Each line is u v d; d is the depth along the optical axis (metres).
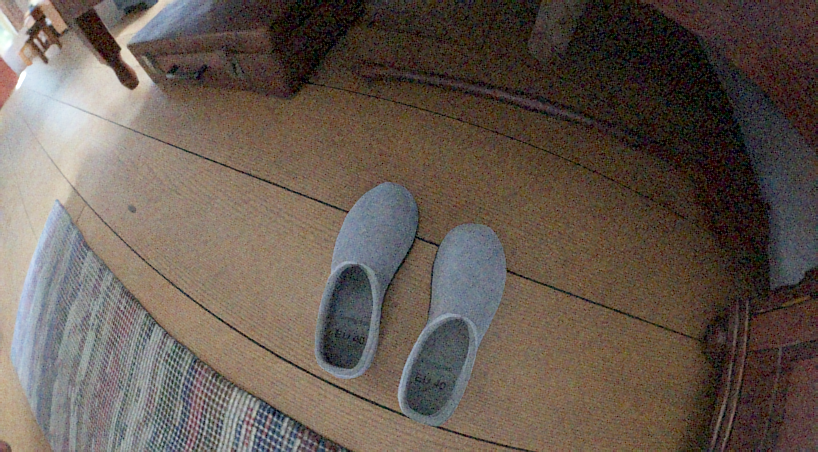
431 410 0.325
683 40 0.714
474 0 0.685
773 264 0.353
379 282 0.343
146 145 0.526
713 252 0.395
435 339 0.360
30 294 0.374
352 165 0.474
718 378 0.301
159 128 0.543
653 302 0.372
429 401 0.331
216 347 0.368
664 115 0.526
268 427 0.318
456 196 0.449
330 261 0.416
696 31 0.114
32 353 0.313
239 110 0.538
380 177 0.464
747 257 0.383
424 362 0.349
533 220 0.431
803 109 0.074
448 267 0.354
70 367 0.321
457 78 0.488
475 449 0.315
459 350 0.354
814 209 0.222
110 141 0.550
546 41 0.521
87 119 0.615
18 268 0.410
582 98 0.532
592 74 0.566
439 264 0.369
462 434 0.325
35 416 0.240
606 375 0.338
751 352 0.201
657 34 0.696
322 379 0.356
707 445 0.193
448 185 0.456
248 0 0.444
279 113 0.526
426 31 0.615
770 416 0.115
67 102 0.710
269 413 0.326
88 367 0.329
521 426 0.322
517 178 0.459
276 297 0.397
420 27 0.623
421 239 0.426
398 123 0.504
